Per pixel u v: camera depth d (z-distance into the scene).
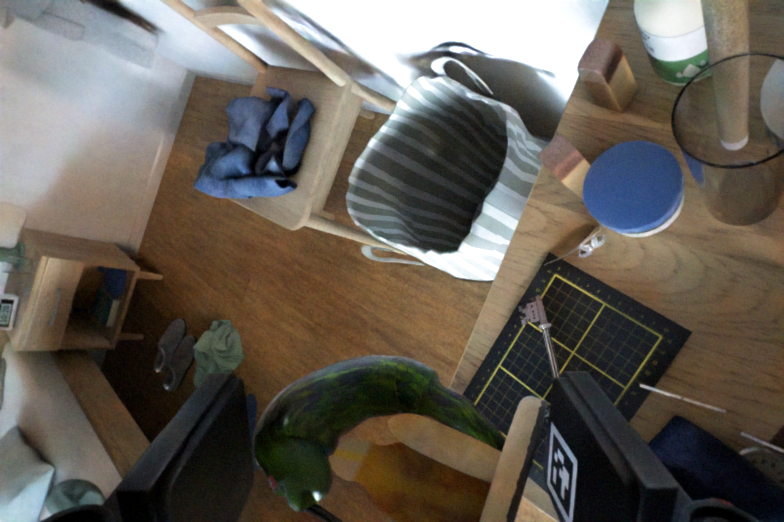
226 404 0.096
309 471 0.103
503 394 0.434
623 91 0.386
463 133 1.134
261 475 1.730
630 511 0.072
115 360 2.577
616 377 0.379
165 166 2.534
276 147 1.100
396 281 1.481
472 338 0.464
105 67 2.180
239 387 0.104
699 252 0.358
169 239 2.394
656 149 0.339
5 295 1.970
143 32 1.557
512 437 0.093
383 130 0.948
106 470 1.632
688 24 0.306
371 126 1.642
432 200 1.206
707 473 0.314
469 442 0.108
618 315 0.384
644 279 0.379
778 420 0.315
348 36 0.997
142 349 2.407
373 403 0.116
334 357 1.593
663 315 0.367
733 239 0.346
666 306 0.367
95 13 1.438
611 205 0.353
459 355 1.312
